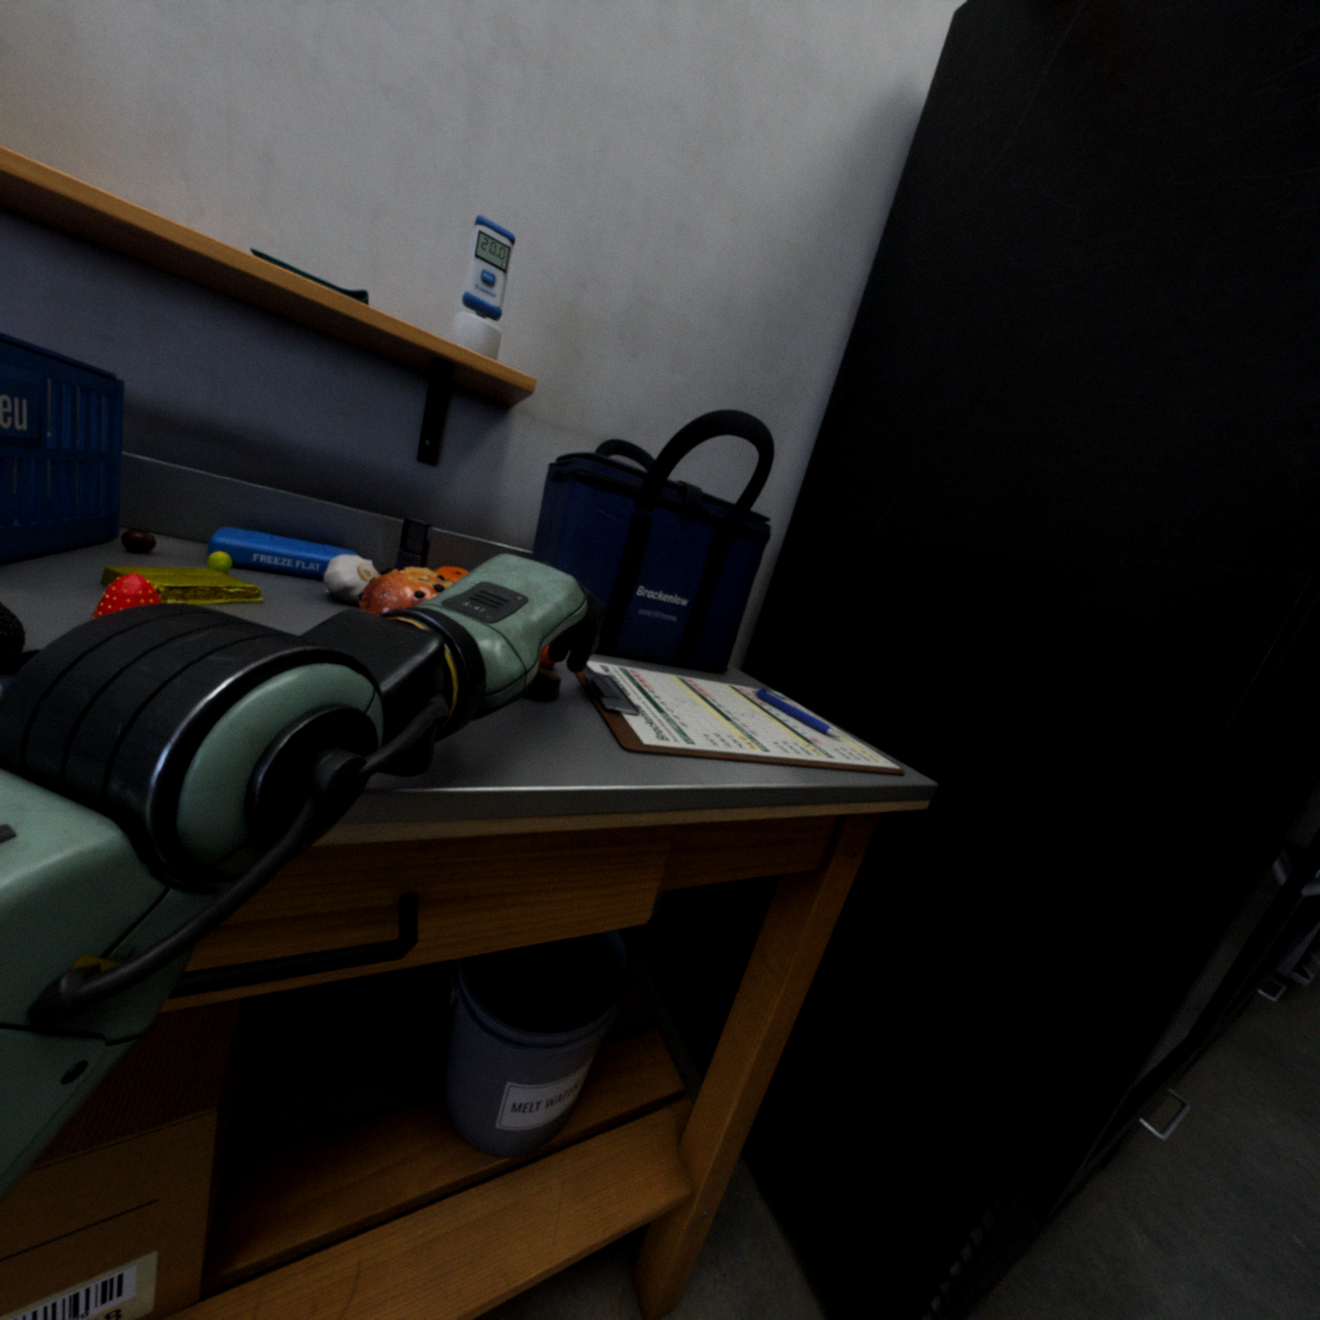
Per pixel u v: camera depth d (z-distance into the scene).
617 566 0.587
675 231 0.780
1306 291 0.446
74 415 0.426
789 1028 0.575
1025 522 0.620
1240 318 0.480
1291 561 0.433
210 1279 0.452
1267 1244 0.995
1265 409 0.458
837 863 0.508
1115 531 0.541
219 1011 0.454
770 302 0.891
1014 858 0.583
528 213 0.685
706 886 1.066
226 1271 0.459
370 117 0.585
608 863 0.349
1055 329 0.619
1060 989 0.530
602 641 0.614
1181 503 0.499
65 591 0.358
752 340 0.898
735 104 0.762
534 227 0.693
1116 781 0.513
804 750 0.458
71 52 0.478
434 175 0.628
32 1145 0.104
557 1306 0.660
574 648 0.397
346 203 0.599
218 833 0.118
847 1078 0.728
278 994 0.701
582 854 0.335
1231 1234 0.995
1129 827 0.500
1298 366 0.444
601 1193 0.587
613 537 0.574
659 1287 0.647
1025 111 0.688
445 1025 0.723
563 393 0.779
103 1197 0.366
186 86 0.516
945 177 0.785
